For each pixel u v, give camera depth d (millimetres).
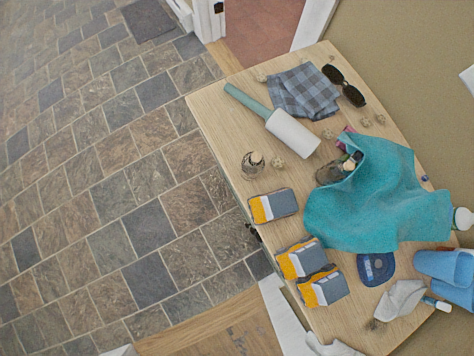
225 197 1186
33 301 1015
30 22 1599
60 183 1195
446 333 252
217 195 1187
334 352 278
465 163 277
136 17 1517
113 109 1312
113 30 1493
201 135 1268
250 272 1097
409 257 322
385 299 299
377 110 387
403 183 328
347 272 318
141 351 976
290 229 335
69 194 1181
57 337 970
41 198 1172
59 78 1389
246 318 1038
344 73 406
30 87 1380
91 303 1036
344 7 353
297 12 1537
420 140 357
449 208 249
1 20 1668
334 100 375
